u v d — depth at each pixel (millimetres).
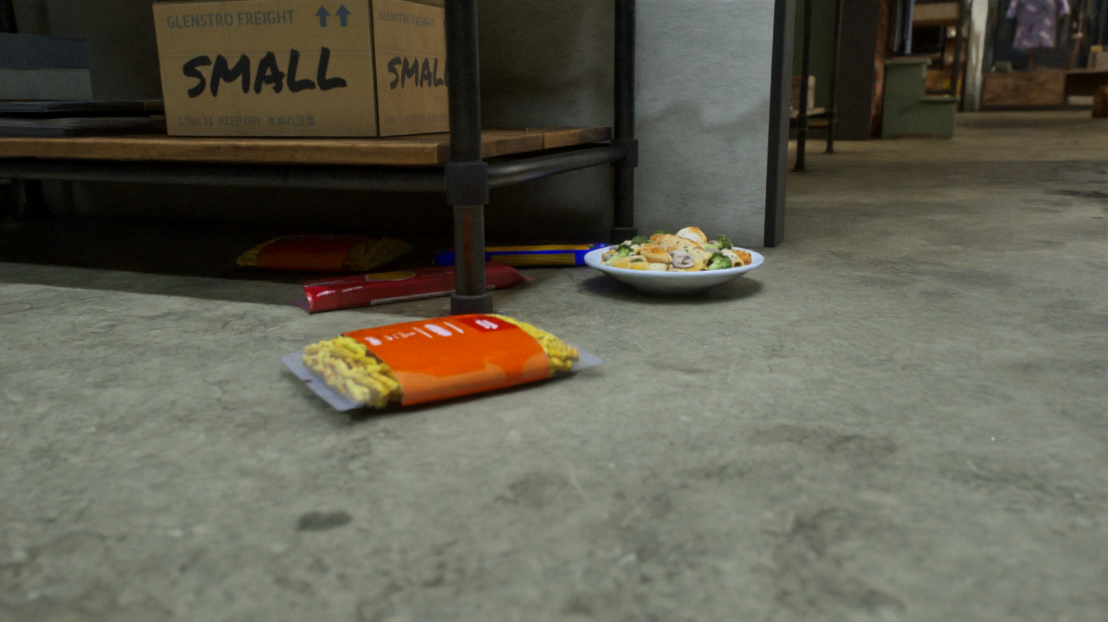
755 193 1478
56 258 1478
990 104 10861
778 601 445
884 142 4702
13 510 560
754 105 1449
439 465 615
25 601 458
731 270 1080
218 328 1003
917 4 5598
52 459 639
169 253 1515
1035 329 949
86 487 591
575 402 739
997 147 4069
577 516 537
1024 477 586
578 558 488
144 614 443
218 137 1213
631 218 1486
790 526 521
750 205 1486
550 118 1585
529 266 1337
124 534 526
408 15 1175
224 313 1075
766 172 1464
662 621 429
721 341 918
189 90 1208
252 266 1332
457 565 483
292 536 518
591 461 618
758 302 1091
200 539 517
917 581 462
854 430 669
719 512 540
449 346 766
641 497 561
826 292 1141
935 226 1694
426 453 637
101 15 1913
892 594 450
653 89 1505
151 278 1298
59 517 549
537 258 1330
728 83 1457
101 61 1940
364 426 692
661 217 1547
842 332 947
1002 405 720
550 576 470
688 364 840
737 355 868
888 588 456
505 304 1100
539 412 717
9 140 1185
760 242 1492
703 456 624
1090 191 2228
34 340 964
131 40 1898
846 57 4882
